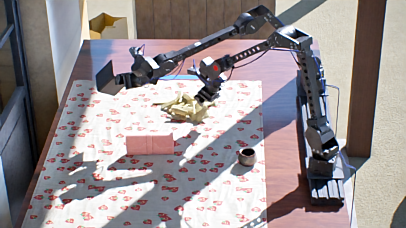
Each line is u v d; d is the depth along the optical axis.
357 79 4.402
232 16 5.512
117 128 3.596
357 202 4.298
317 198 3.090
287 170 3.306
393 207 4.256
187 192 3.190
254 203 3.123
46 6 3.862
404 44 5.848
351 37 5.959
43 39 3.952
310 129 3.150
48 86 4.083
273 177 3.266
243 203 3.124
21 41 3.932
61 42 4.160
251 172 3.296
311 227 2.997
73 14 4.406
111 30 5.216
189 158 3.389
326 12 6.338
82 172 3.317
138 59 3.308
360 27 4.248
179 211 3.089
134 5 5.409
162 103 3.761
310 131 3.155
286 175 3.276
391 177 4.481
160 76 3.329
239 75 3.991
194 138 3.517
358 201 4.305
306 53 3.054
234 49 4.230
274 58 4.137
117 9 6.454
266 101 3.775
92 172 3.315
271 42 3.134
